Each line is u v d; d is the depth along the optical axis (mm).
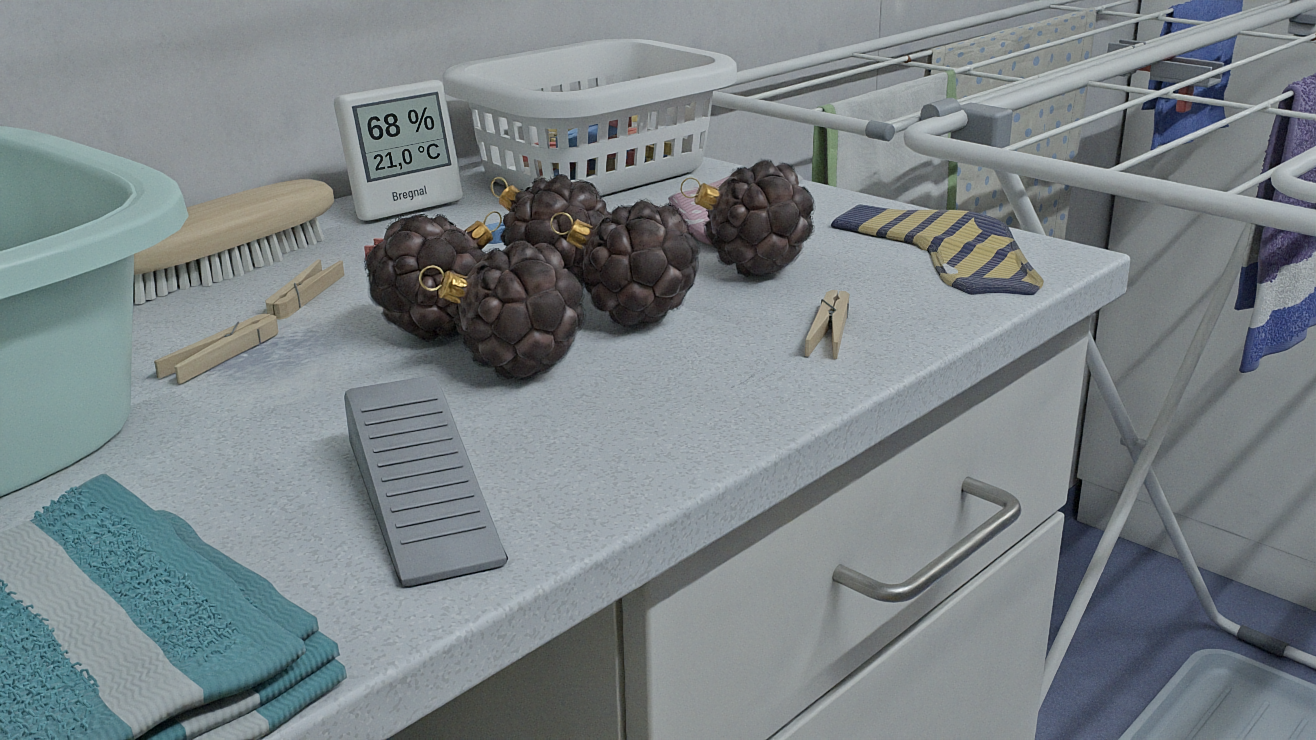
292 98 908
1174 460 2019
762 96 1129
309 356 683
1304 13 1509
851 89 1394
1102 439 2097
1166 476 2037
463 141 1029
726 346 686
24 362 533
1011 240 819
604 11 1100
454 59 1000
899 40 1368
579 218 727
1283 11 1472
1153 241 1932
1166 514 1588
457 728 729
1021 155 922
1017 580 868
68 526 483
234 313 740
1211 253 1876
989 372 706
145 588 448
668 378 650
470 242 687
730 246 759
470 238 689
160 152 848
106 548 471
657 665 587
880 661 753
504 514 532
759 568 628
